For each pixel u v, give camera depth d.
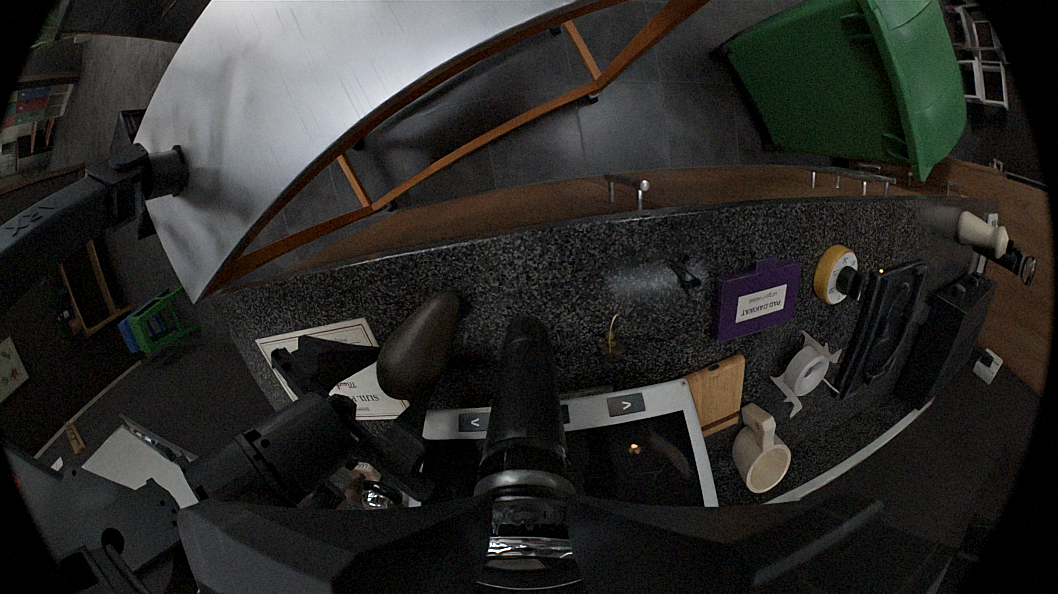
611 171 1.061
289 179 0.248
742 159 0.996
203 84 0.196
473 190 1.110
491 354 0.305
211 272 0.294
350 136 0.246
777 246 0.247
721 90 0.895
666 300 0.275
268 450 0.118
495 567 0.087
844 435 0.348
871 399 0.354
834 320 0.279
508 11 0.190
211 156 0.233
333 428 0.158
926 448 0.196
